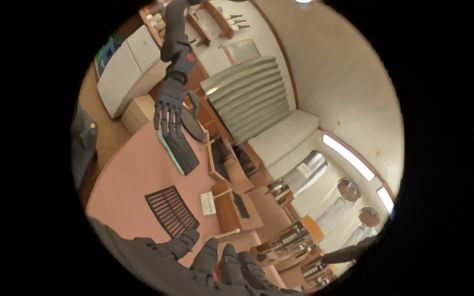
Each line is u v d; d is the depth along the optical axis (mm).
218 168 540
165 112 175
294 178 419
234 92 1188
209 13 358
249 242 278
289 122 1558
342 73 420
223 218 283
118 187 65
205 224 220
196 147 537
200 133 751
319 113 1231
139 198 100
